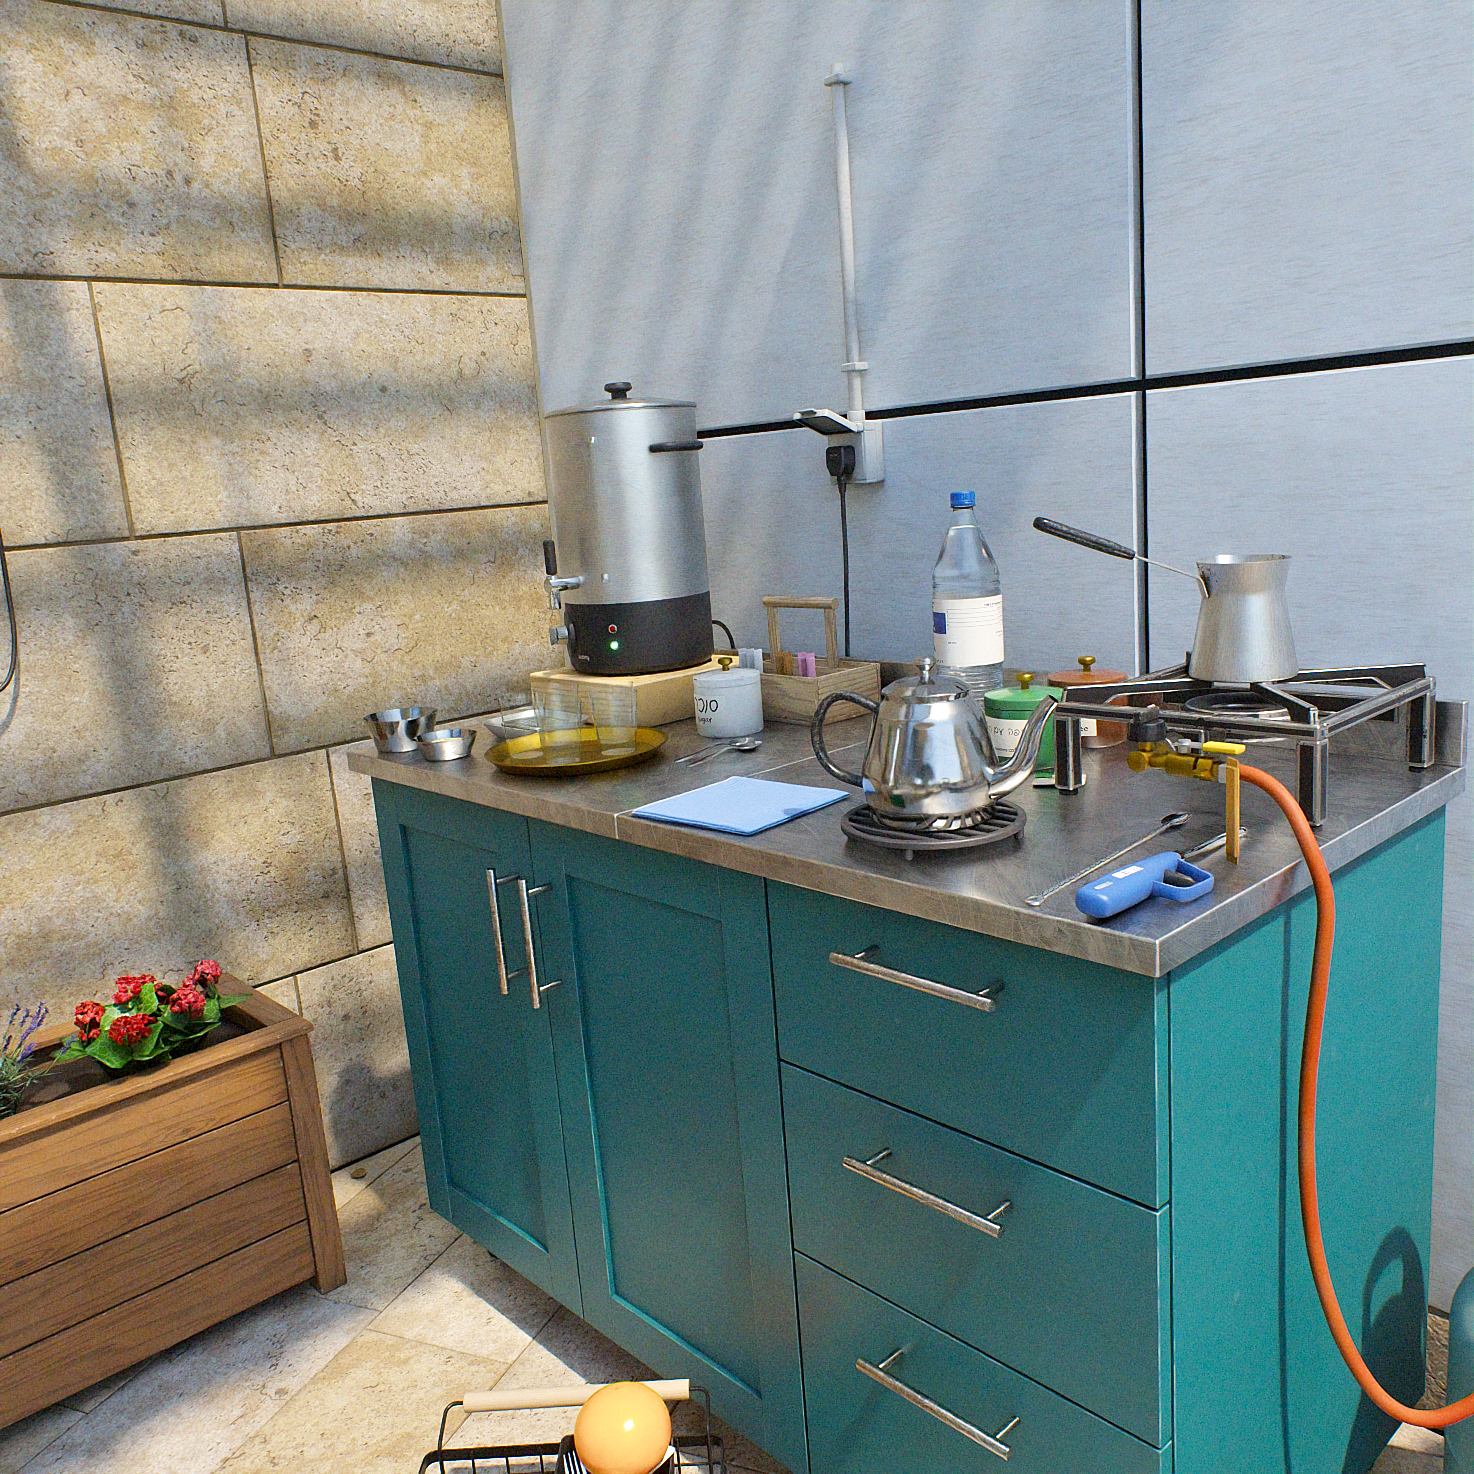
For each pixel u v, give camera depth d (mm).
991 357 1770
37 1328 1763
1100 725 1555
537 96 2384
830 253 1944
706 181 2106
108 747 2078
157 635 2113
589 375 2430
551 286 2463
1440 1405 1586
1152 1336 1050
